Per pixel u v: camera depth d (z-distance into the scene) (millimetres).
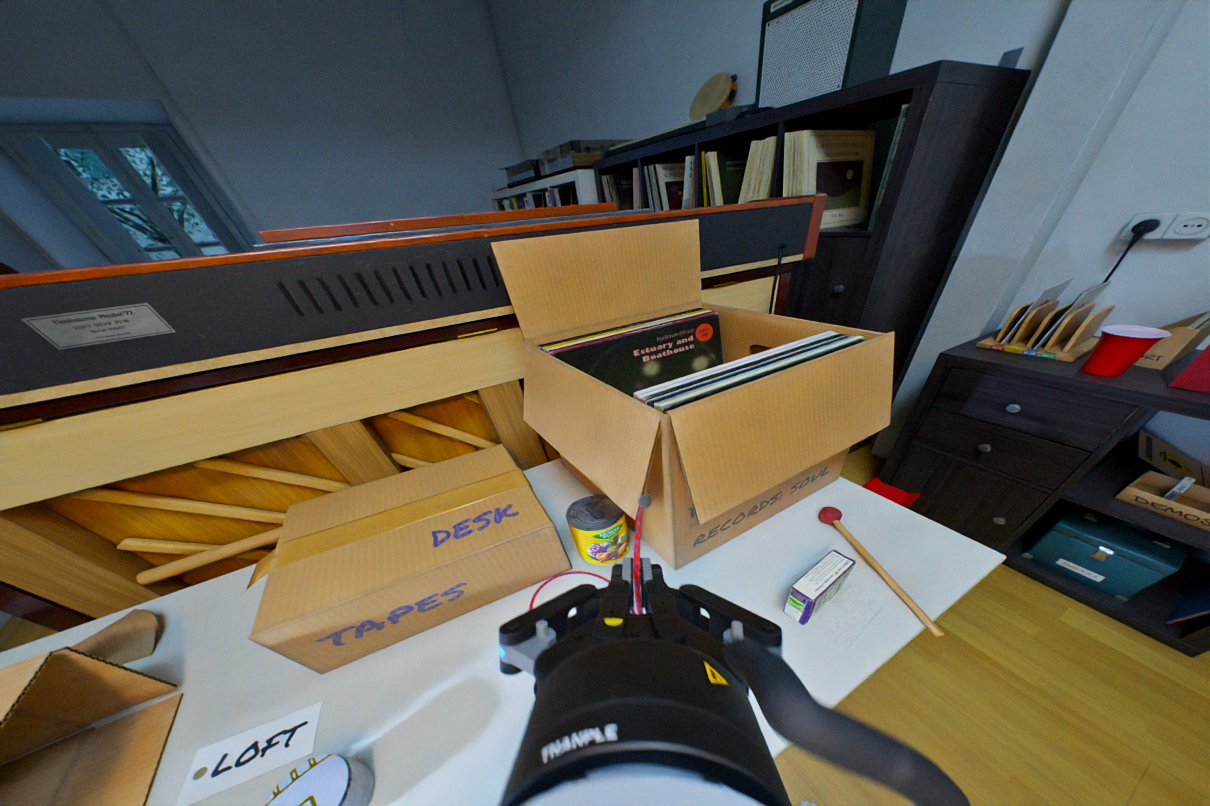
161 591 598
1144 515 897
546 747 99
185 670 452
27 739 376
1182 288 928
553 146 2840
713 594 206
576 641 167
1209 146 819
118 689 393
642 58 1864
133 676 394
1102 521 1046
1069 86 862
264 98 2446
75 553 512
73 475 466
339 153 2740
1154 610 991
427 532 465
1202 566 1087
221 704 415
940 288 1309
